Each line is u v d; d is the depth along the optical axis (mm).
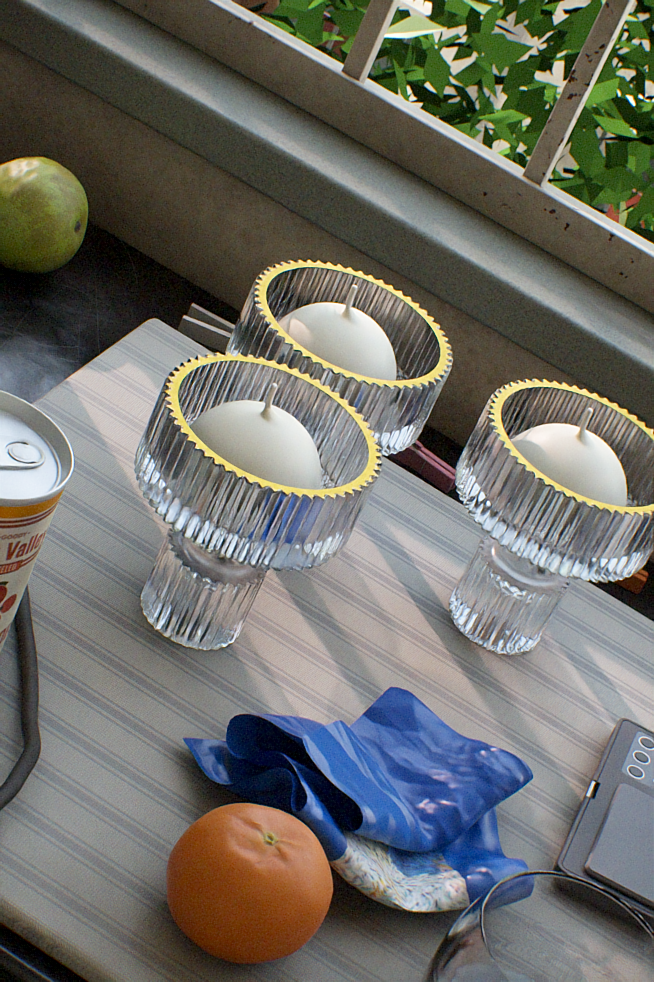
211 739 1061
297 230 1338
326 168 1314
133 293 1344
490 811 1076
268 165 1318
